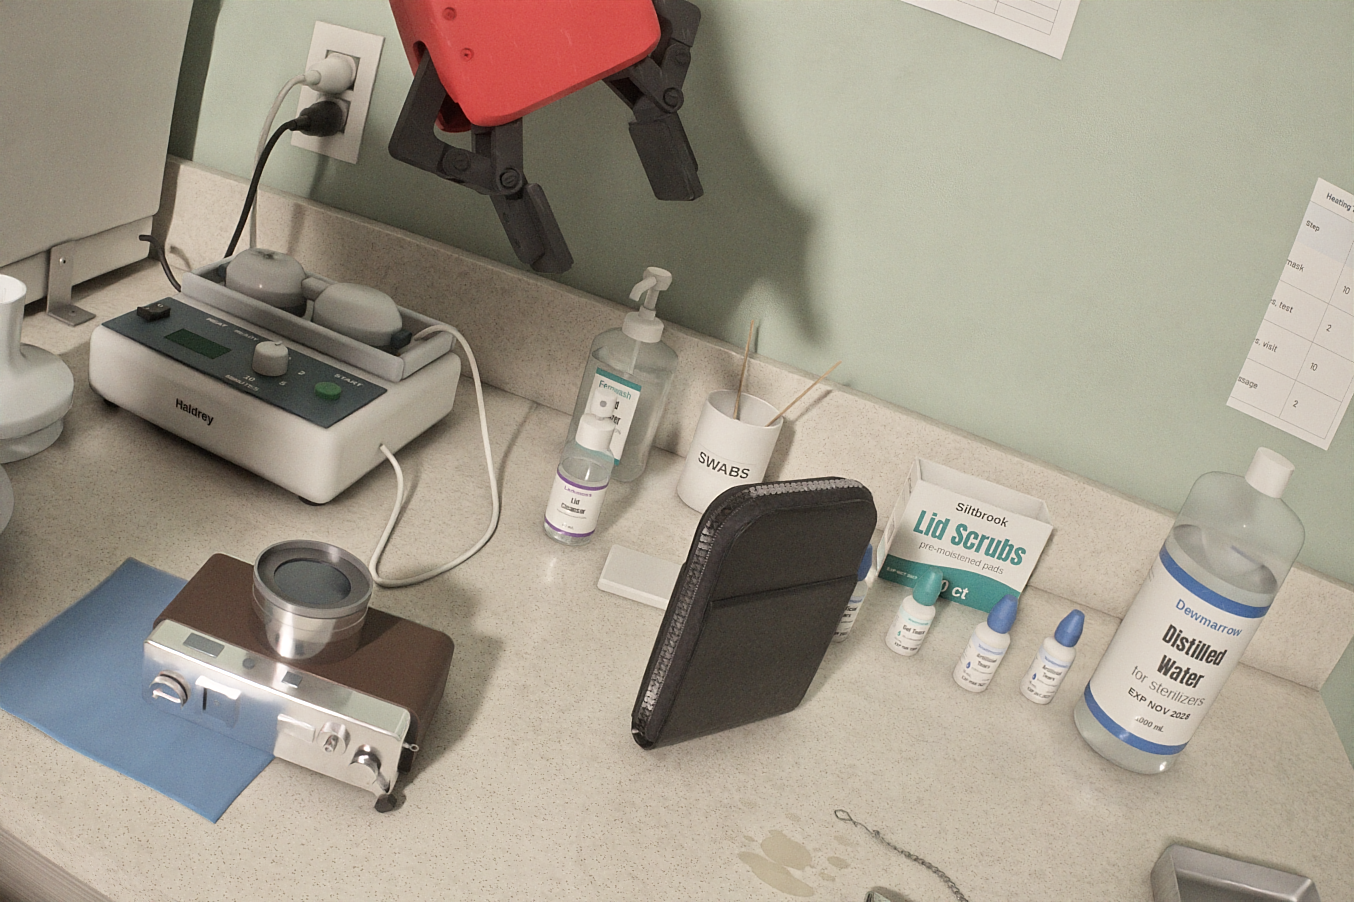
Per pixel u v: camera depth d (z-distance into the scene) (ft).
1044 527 2.534
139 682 1.612
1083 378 2.689
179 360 2.205
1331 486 2.600
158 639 1.517
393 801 1.551
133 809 1.382
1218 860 1.827
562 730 1.849
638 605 2.267
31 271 2.518
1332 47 2.218
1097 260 2.577
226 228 3.057
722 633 1.749
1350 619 2.636
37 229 2.466
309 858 1.424
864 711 2.140
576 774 1.759
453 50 1.322
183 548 1.967
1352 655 2.741
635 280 2.894
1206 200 2.449
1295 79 2.276
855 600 2.298
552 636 2.087
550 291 2.884
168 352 2.217
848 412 2.804
